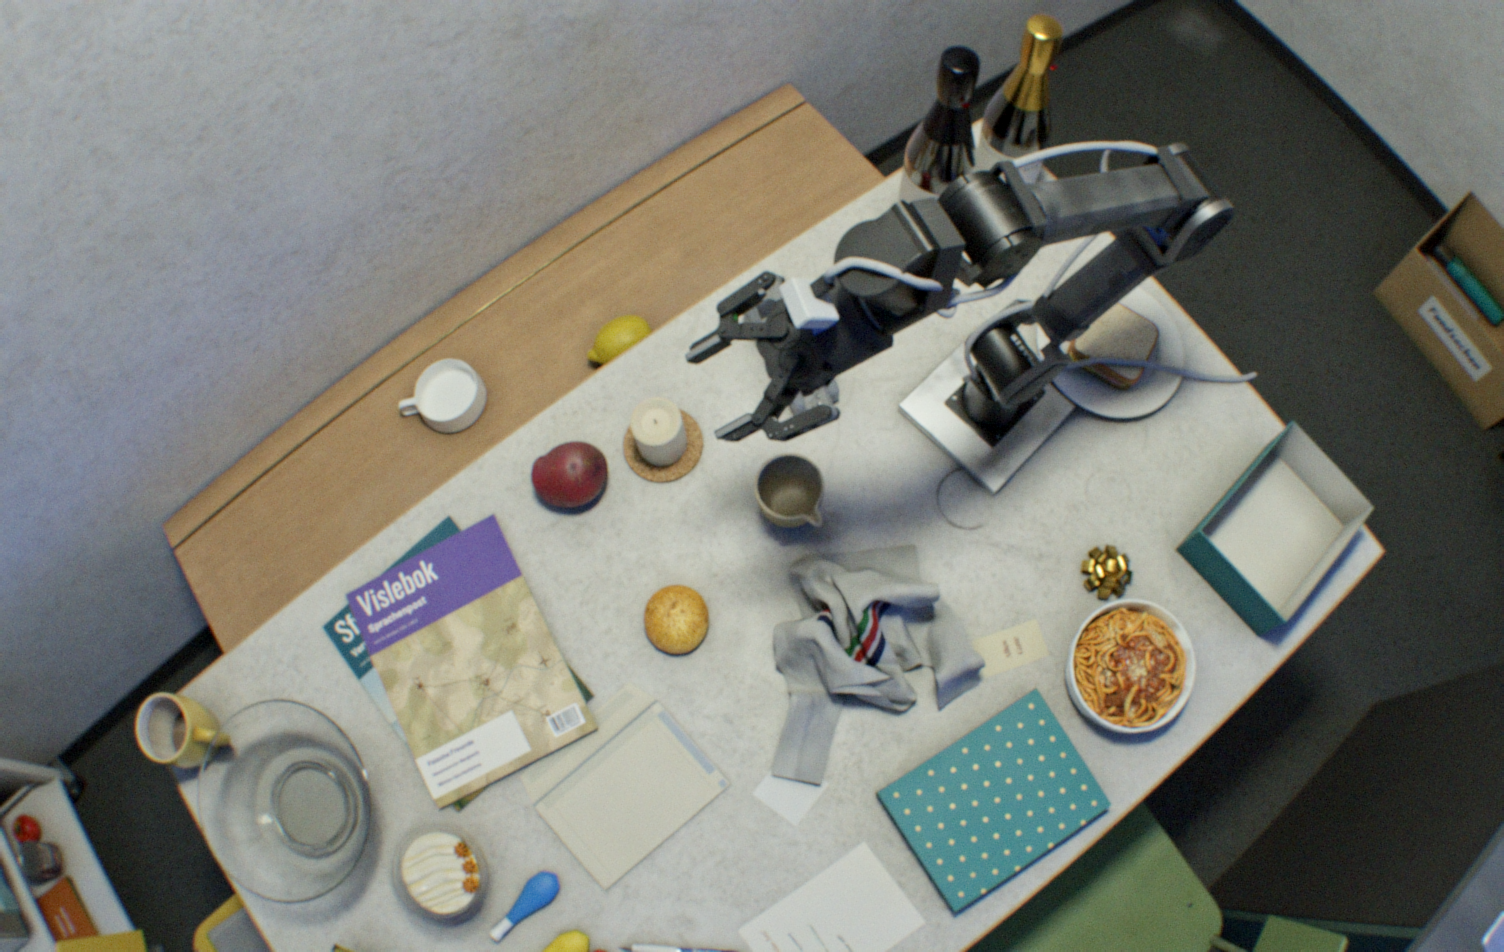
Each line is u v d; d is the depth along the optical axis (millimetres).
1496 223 2009
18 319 1007
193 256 1172
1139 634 1139
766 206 1693
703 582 1224
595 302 1642
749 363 1304
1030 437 1260
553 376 1605
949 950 1100
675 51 1516
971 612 1214
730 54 1609
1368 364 2124
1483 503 2028
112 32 825
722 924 1110
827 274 776
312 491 1551
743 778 1159
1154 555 1233
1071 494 1255
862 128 2092
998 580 1225
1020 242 782
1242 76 2361
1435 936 981
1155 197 881
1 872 1239
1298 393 2100
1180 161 924
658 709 1177
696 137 1737
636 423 1201
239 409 1482
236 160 1104
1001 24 2072
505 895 1116
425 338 1626
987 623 1210
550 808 1141
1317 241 2216
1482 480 2044
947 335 1316
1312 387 2105
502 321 1634
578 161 1592
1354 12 2051
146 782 1848
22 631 1435
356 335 1558
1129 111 2313
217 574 1510
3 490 1186
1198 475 1263
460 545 1226
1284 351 2129
